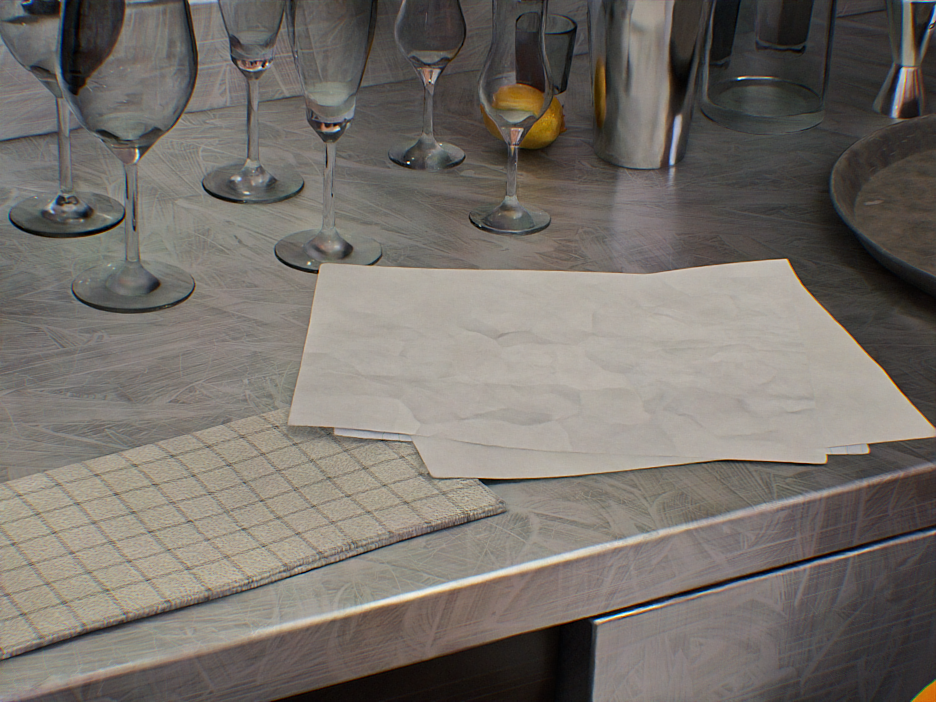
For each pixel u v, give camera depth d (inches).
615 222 59.19
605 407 50.13
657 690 47.61
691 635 47.41
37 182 60.16
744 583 47.55
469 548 45.09
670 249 57.84
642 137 61.78
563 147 63.55
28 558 43.93
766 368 51.83
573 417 49.70
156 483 46.55
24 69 61.96
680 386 51.13
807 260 57.55
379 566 44.40
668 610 46.82
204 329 53.02
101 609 42.35
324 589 43.62
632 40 60.41
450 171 61.77
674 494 47.20
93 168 61.10
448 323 53.52
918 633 50.66
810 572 48.29
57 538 44.59
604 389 50.91
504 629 44.96
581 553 45.16
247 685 42.59
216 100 65.01
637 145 61.91
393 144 63.31
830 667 49.78
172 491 46.31
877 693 50.84
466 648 44.74
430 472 46.97
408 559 44.66
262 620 42.63
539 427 49.27
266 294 54.75
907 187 61.51
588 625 46.26
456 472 47.13
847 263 57.47
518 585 44.67
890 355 53.09
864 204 60.39
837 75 69.41
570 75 68.57
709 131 65.00
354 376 50.87
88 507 45.65
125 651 41.59
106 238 57.23
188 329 52.99
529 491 47.10
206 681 42.11
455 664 46.09
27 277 55.11
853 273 56.97
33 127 62.76
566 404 50.18
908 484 48.58
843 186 60.15
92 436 48.46
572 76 68.50
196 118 64.50
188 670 41.82
